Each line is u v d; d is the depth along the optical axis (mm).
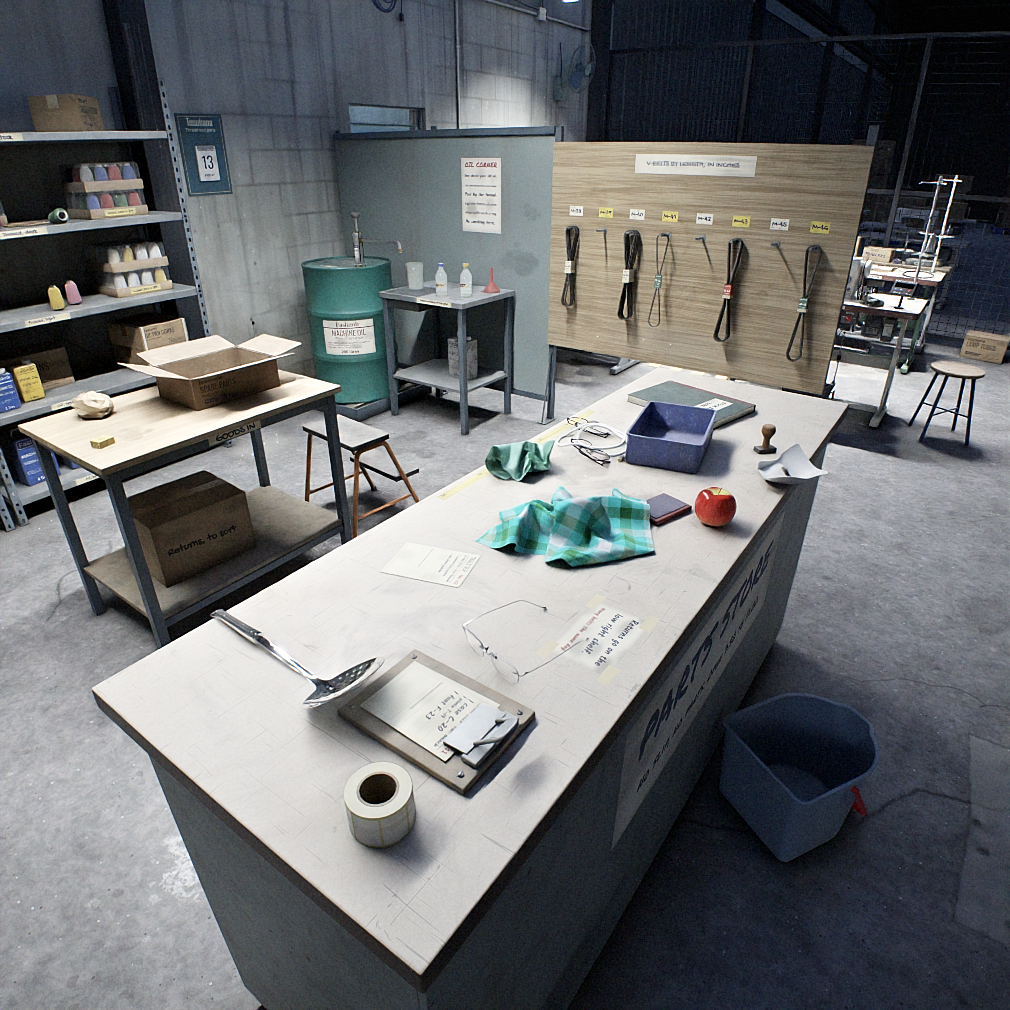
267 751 802
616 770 1031
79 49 3100
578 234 3645
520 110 5964
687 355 3570
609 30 6488
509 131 3668
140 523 2194
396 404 4349
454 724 824
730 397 1907
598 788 977
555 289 3885
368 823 670
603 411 1861
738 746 1644
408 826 700
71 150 3213
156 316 3594
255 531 2613
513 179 3786
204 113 3702
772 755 1852
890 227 5981
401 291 4018
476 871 667
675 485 1449
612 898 1299
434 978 603
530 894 859
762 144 2954
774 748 1840
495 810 731
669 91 8176
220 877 1010
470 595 1090
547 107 6273
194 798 904
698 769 1707
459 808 733
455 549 1216
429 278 4438
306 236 4515
